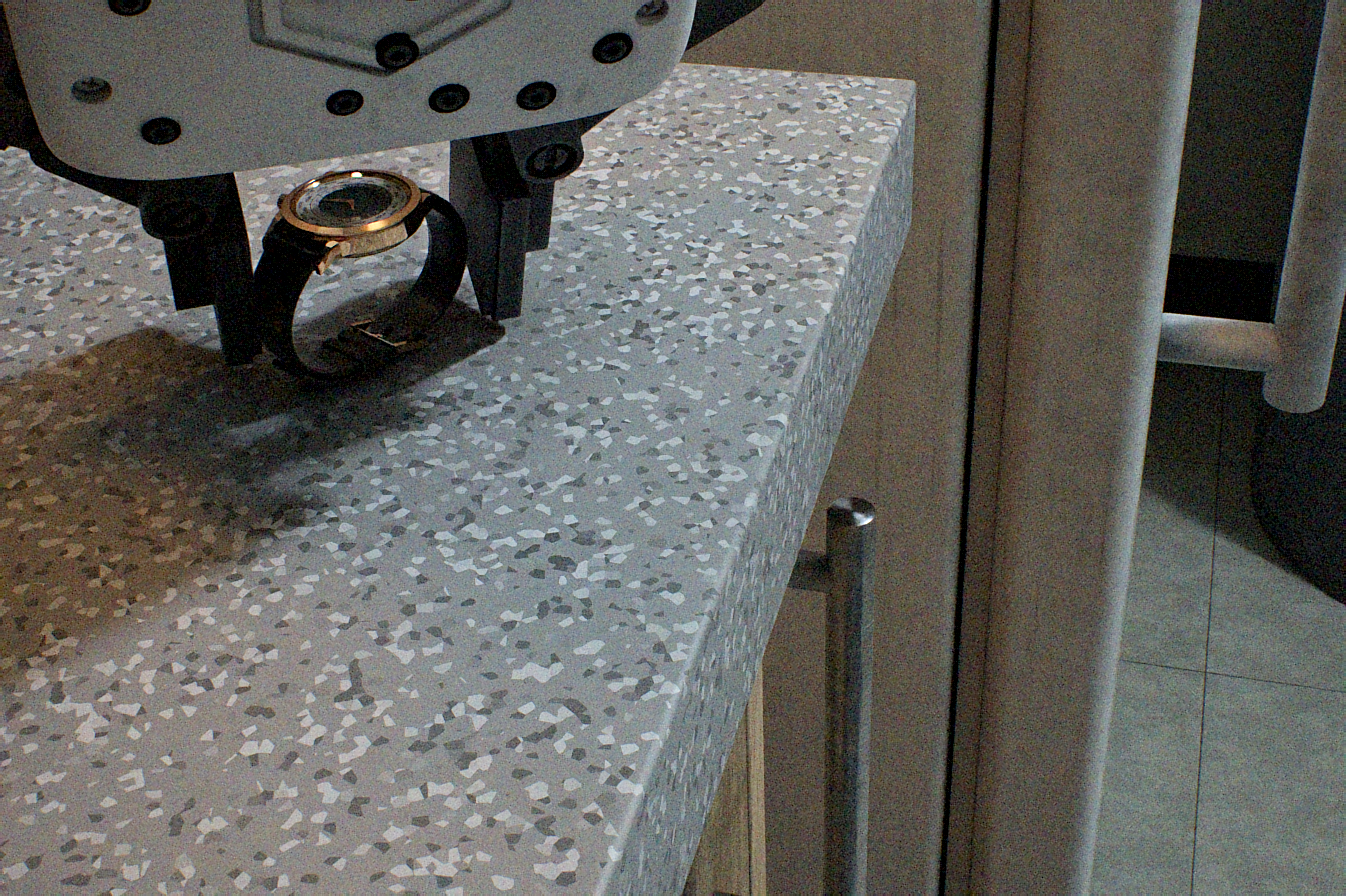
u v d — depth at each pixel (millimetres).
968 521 733
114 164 284
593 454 339
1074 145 622
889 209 442
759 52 632
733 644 323
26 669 298
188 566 318
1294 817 1478
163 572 317
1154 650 1641
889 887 842
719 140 439
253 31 269
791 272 389
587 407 352
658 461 337
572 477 334
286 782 276
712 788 320
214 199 319
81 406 359
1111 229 635
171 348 374
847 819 506
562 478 334
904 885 839
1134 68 602
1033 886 819
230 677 295
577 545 318
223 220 329
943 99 625
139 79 271
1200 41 1856
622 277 390
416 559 317
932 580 739
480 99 294
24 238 413
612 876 260
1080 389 673
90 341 378
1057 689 753
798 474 365
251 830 268
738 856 580
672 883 298
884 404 698
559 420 348
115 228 416
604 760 277
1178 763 1530
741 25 628
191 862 264
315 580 313
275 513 329
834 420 400
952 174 639
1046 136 623
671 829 293
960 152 634
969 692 782
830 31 621
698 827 313
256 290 346
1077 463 691
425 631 302
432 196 355
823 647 773
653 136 442
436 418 351
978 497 726
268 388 361
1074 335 661
